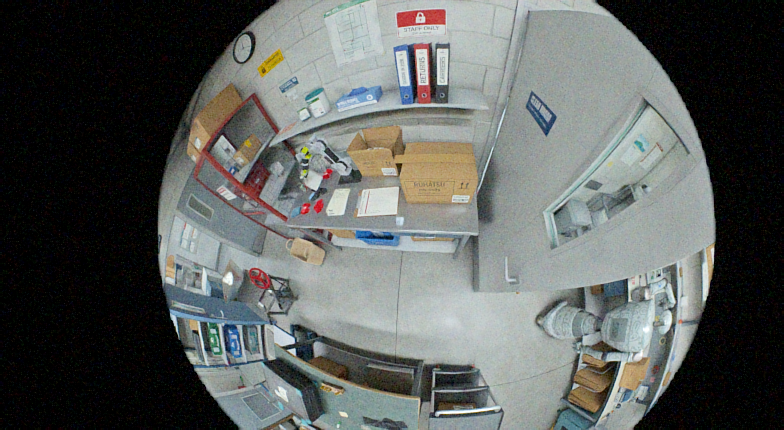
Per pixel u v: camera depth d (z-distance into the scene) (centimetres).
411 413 57.9
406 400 62.8
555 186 44.0
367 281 169.6
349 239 165.4
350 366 113.9
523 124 59.9
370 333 147.1
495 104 76.2
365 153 85.3
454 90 65.4
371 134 96.2
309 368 64.9
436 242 163.5
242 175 53.5
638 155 56.4
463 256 180.0
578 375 89.3
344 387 62.9
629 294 66.5
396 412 57.6
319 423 68.9
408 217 96.5
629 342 29.3
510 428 82.1
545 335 139.4
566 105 28.6
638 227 13.5
